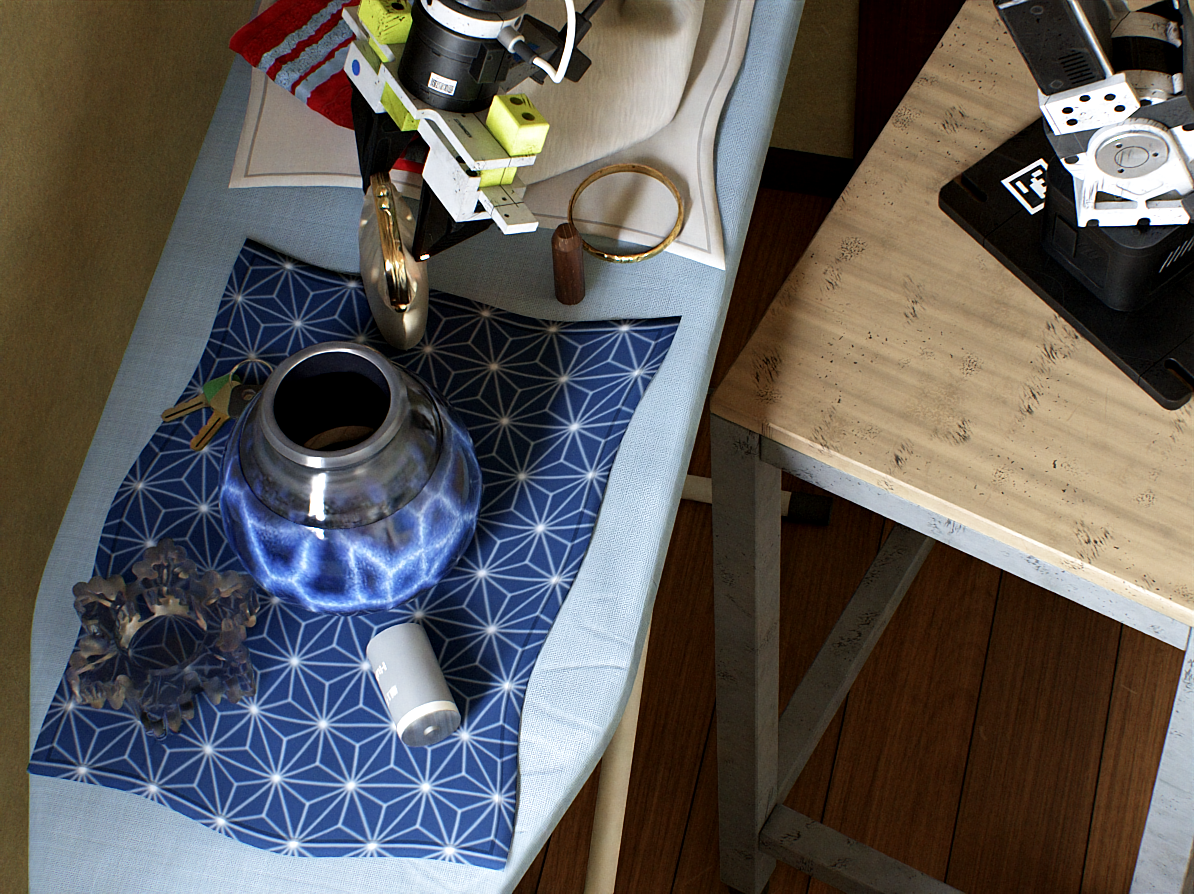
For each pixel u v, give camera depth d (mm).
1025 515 1831
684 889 2474
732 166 1879
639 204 1865
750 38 1933
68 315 1910
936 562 2627
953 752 2530
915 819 2499
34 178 1811
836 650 2430
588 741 1675
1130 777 2512
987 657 2576
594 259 1846
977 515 1832
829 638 2436
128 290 2017
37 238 1833
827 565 2629
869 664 2577
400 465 1647
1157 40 1782
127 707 1693
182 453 1782
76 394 1949
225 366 1813
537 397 1792
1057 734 2535
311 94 1908
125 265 2002
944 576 2619
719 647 2136
